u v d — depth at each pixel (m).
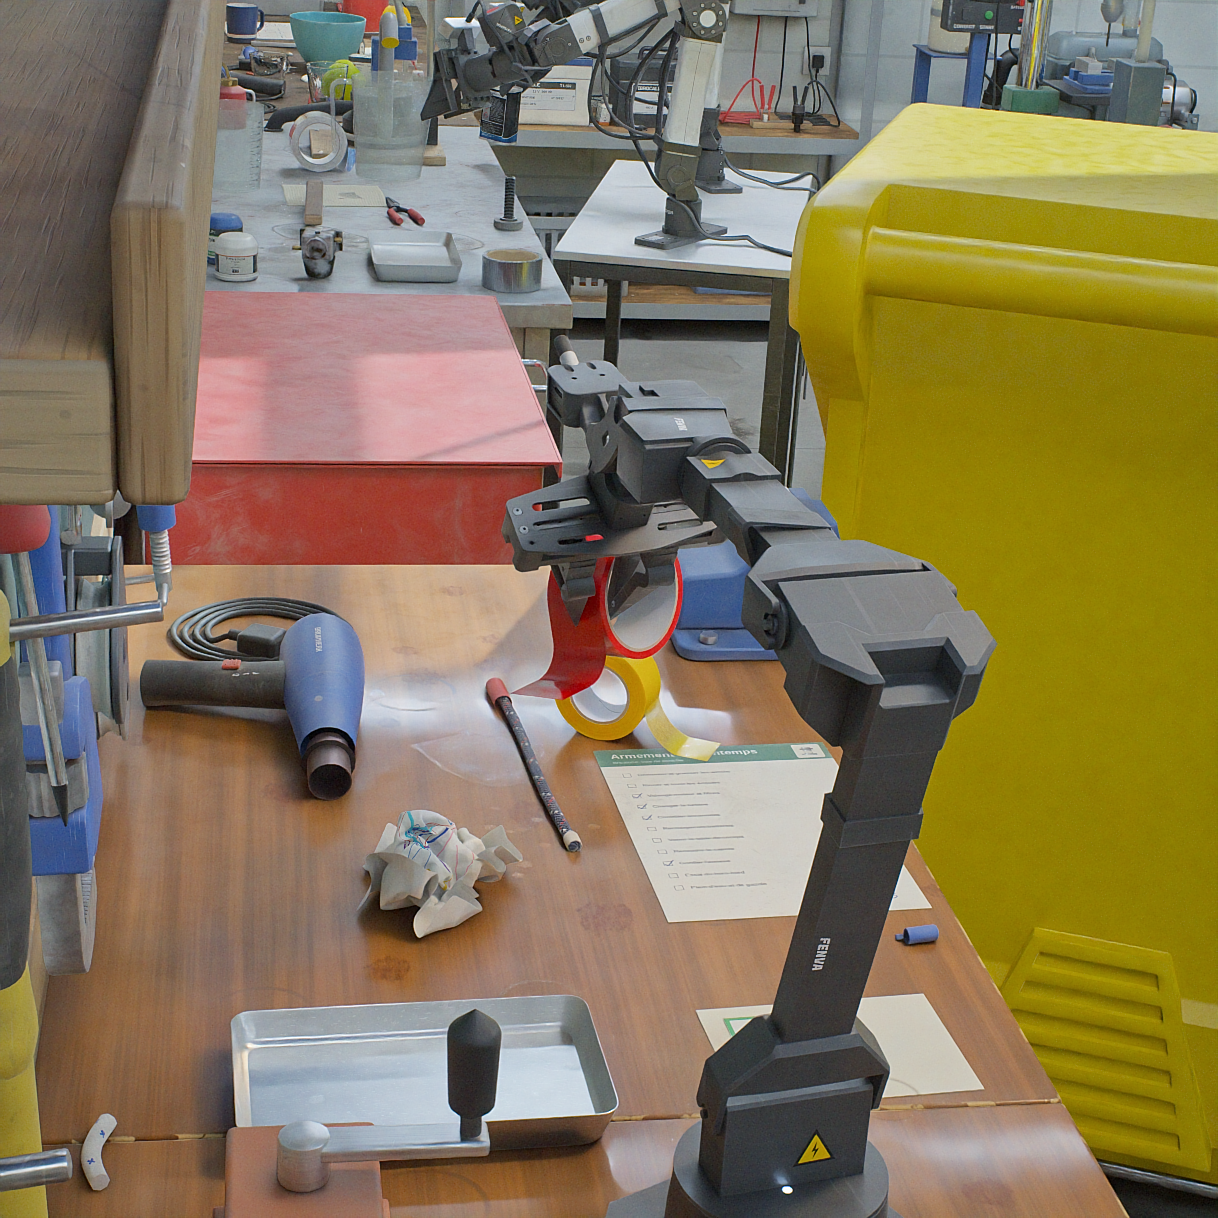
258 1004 1.544
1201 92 7.056
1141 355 2.337
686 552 2.218
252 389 2.774
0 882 0.525
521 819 1.821
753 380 6.322
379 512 2.583
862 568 1.133
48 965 0.933
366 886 1.705
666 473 1.275
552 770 1.908
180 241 0.241
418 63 5.472
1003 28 6.083
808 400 6.167
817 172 6.969
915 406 2.429
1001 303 2.241
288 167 4.253
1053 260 2.217
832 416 2.439
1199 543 2.392
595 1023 1.545
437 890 1.683
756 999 1.586
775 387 3.737
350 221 3.848
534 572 2.341
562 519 1.437
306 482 2.556
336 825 1.794
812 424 5.959
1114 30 6.938
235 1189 1.193
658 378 6.288
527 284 3.442
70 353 0.244
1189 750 2.482
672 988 1.593
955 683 1.064
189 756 1.895
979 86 6.145
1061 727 2.516
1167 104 6.304
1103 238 2.304
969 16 6.057
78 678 0.922
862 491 2.482
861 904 1.142
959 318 2.379
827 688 1.064
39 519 0.768
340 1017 1.493
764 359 6.536
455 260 3.555
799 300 2.269
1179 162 2.523
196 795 1.829
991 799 2.574
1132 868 2.554
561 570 1.461
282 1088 1.439
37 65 0.422
